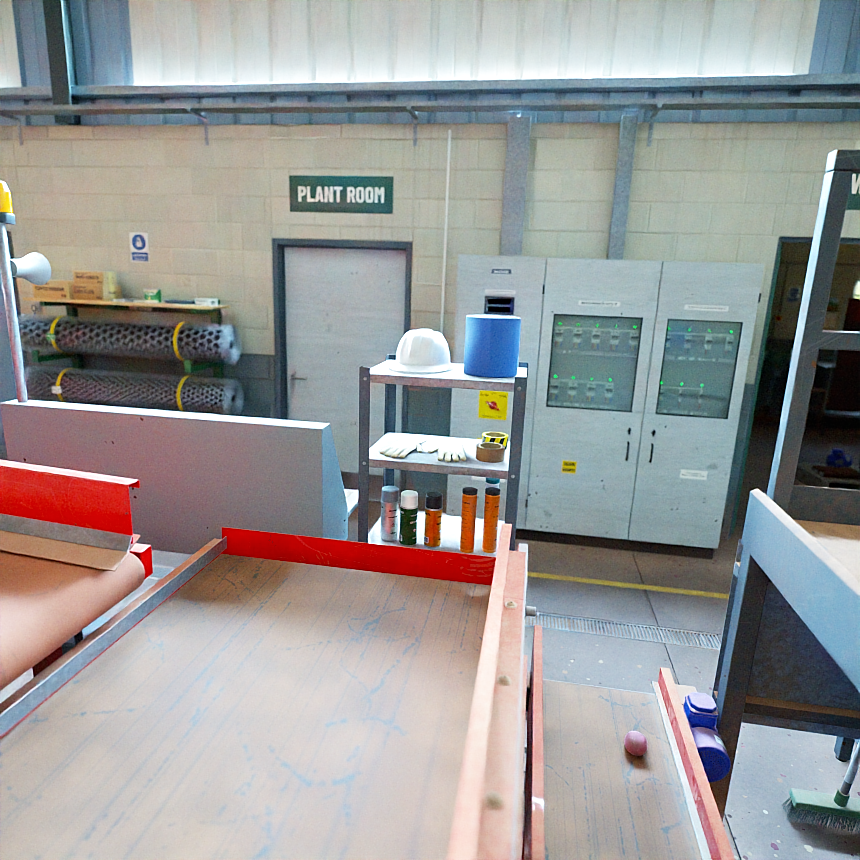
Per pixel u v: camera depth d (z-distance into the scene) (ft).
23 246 16.289
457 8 13.515
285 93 14.398
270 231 15.020
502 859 2.856
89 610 4.729
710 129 12.864
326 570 6.406
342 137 14.208
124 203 15.515
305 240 14.892
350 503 8.091
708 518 13.391
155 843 3.263
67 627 4.509
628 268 12.491
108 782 3.641
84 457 7.166
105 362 16.663
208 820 3.413
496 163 13.752
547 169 13.605
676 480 13.321
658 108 12.310
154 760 3.819
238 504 6.949
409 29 13.782
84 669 4.664
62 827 3.335
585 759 5.599
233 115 14.923
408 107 13.069
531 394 13.443
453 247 14.344
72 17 15.041
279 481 6.789
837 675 5.876
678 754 5.650
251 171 14.762
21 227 16.170
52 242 16.111
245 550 7.022
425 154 13.973
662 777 5.425
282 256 15.375
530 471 13.851
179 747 3.931
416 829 3.407
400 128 13.939
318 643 5.114
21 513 5.355
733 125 12.774
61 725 4.082
